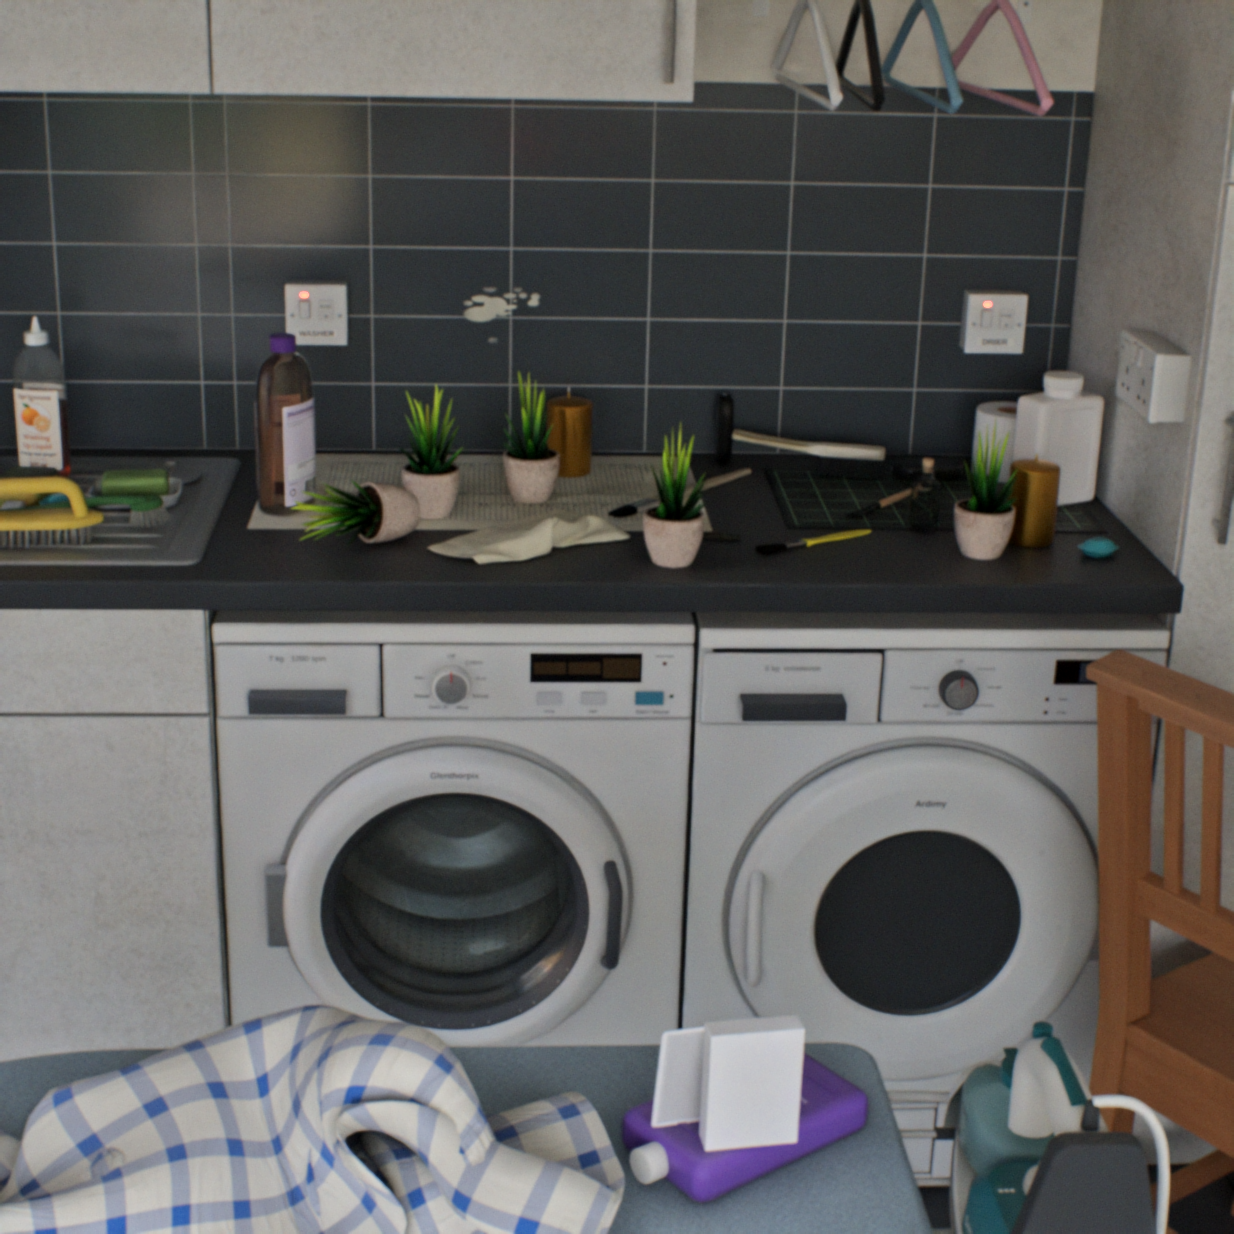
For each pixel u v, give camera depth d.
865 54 2.953
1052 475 2.701
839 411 3.133
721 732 2.657
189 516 2.763
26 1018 2.752
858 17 2.754
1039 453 2.858
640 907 2.759
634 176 2.988
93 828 2.658
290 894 2.674
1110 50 2.908
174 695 2.599
